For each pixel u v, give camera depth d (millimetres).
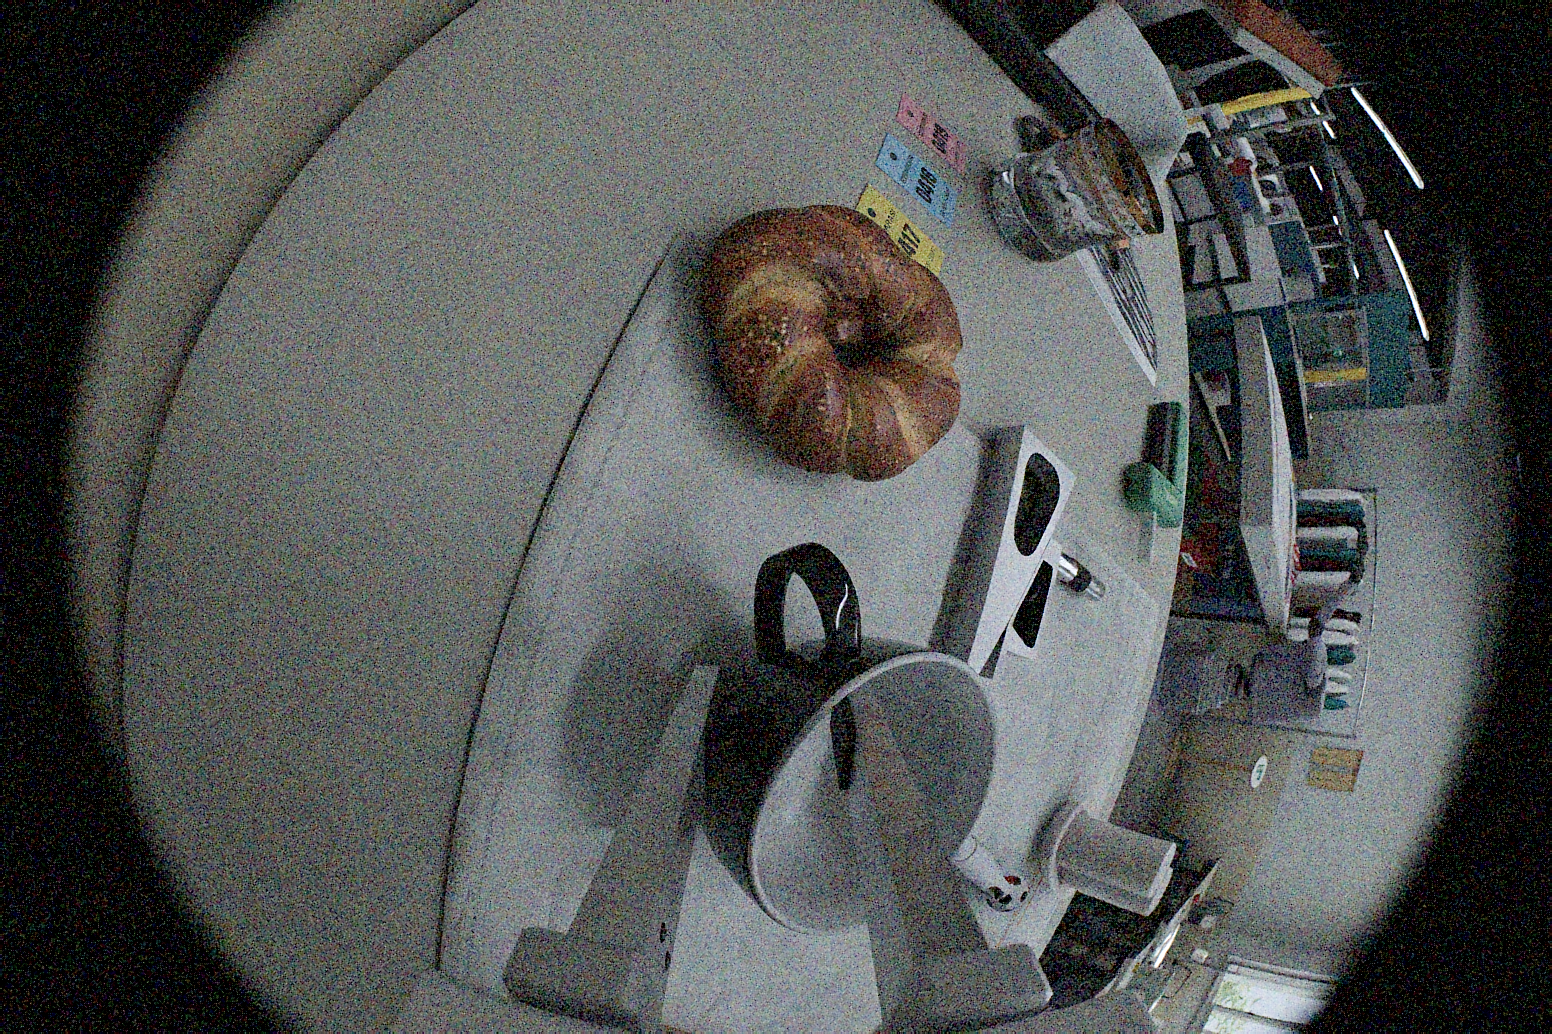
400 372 128
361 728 118
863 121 225
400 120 113
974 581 244
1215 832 2656
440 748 132
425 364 132
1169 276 499
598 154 157
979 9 264
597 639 161
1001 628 242
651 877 65
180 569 80
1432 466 1796
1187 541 1803
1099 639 343
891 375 187
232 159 60
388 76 105
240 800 84
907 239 236
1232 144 2971
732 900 185
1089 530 331
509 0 124
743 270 160
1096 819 312
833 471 191
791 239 159
